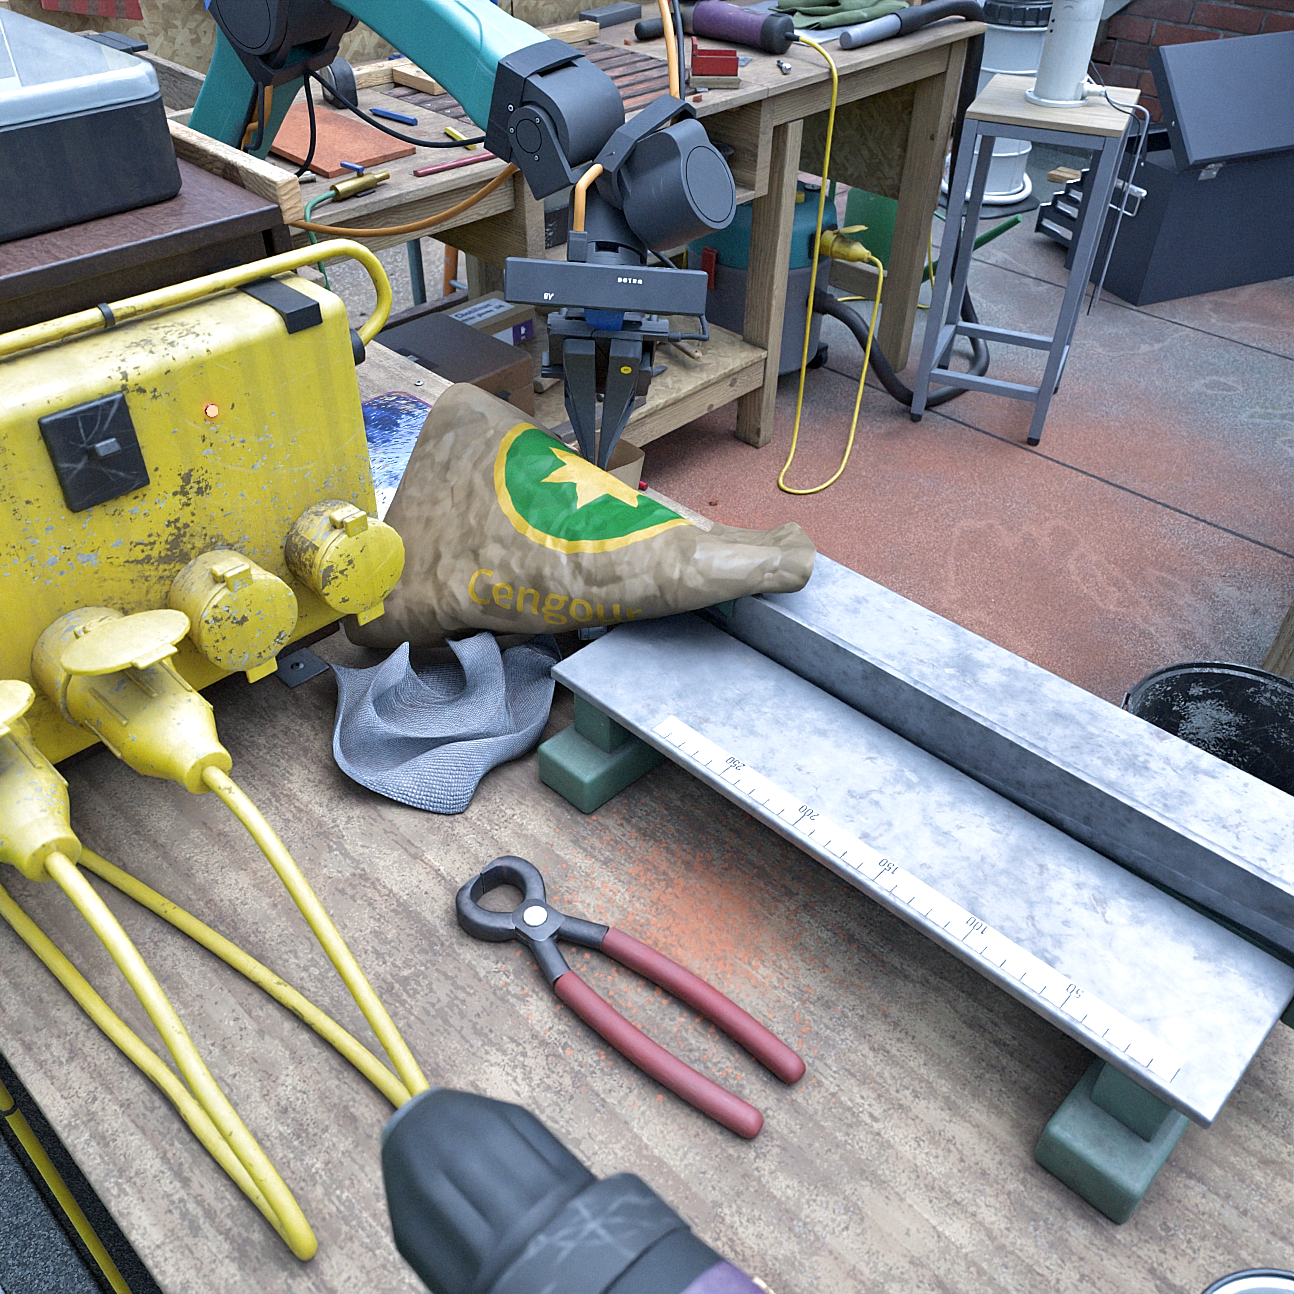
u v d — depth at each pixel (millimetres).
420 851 675
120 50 625
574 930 619
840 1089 566
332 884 656
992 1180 534
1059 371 2756
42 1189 1328
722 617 728
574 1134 546
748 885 660
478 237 1979
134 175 608
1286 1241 517
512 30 788
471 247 2005
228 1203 520
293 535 658
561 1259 258
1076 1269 505
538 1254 259
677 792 714
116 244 583
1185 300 3414
